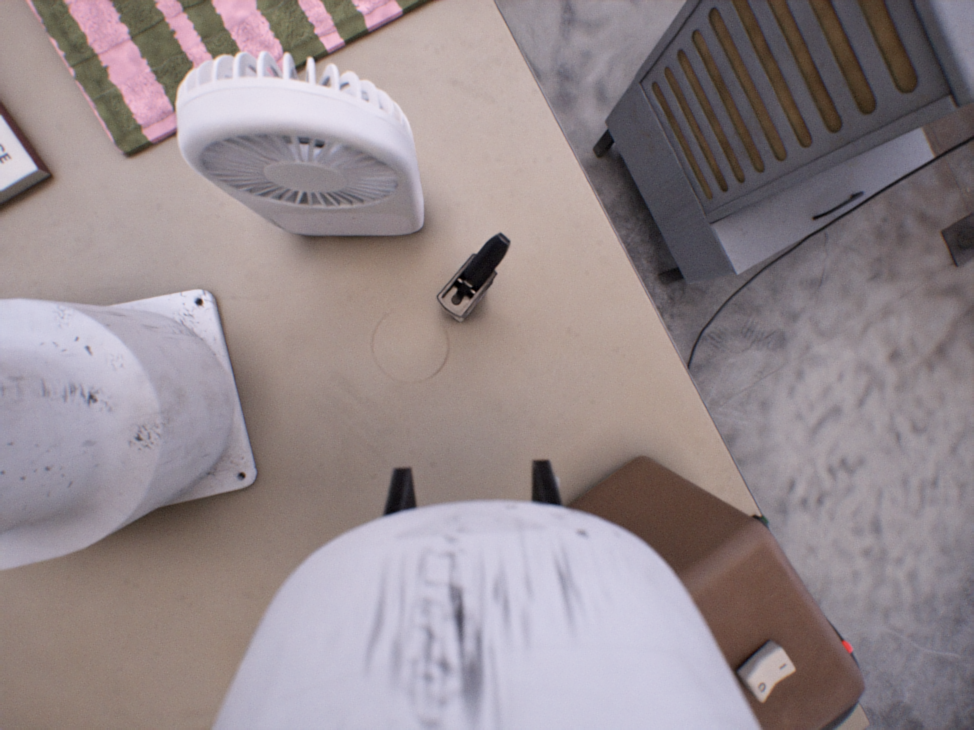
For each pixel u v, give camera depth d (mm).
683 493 226
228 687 285
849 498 1299
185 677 283
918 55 468
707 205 881
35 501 171
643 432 301
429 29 279
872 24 494
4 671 274
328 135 147
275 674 52
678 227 998
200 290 269
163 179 269
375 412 286
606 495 270
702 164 835
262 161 167
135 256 270
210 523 280
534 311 291
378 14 271
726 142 763
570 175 290
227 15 264
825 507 1294
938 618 1339
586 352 295
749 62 645
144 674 281
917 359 1298
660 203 1013
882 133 533
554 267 291
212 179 180
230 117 139
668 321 1232
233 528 281
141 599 278
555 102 1181
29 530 200
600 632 51
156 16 261
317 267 279
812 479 1287
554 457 297
